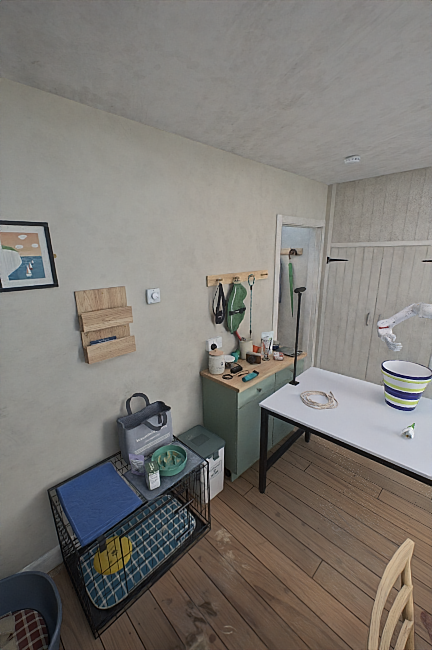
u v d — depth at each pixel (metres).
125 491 1.455
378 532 1.772
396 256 2.747
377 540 1.724
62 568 1.604
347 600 1.433
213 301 2.079
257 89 1.213
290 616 1.375
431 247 2.539
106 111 1.377
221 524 1.844
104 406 1.661
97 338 1.543
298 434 2.384
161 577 1.550
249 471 2.280
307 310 3.452
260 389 2.061
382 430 1.584
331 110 1.411
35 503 1.482
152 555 1.611
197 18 0.836
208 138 1.733
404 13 0.832
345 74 1.120
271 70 1.086
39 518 1.511
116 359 1.660
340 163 2.298
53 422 1.471
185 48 0.959
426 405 1.824
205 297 2.077
